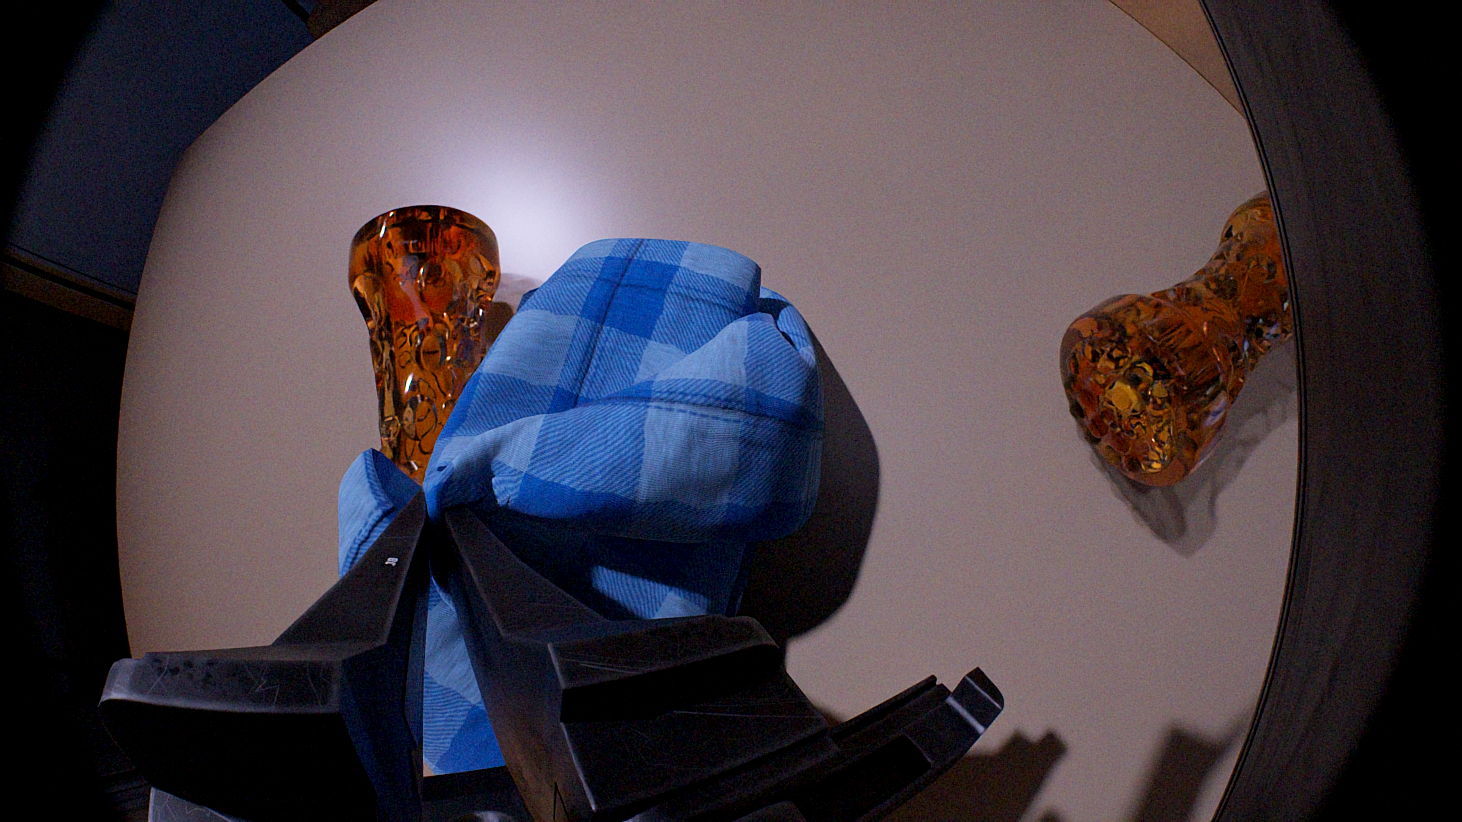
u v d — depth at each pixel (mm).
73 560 856
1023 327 159
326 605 55
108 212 451
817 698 148
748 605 157
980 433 155
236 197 260
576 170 199
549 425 112
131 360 266
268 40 803
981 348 160
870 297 169
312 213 231
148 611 214
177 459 225
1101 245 158
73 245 379
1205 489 135
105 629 823
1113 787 120
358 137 236
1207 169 154
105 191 436
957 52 183
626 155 197
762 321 139
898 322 166
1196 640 125
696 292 150
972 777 133
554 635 55
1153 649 129
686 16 209
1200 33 143
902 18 191
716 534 120
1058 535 144
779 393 128
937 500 154
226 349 228
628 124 200
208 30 601
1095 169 163
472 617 78
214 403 223
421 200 213
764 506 125
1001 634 142
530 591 73
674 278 152
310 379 207
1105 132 165
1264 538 125
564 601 73
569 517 107
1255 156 149
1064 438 150
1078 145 166
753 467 123
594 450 110
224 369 226
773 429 126
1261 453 131
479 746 100
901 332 165
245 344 224
